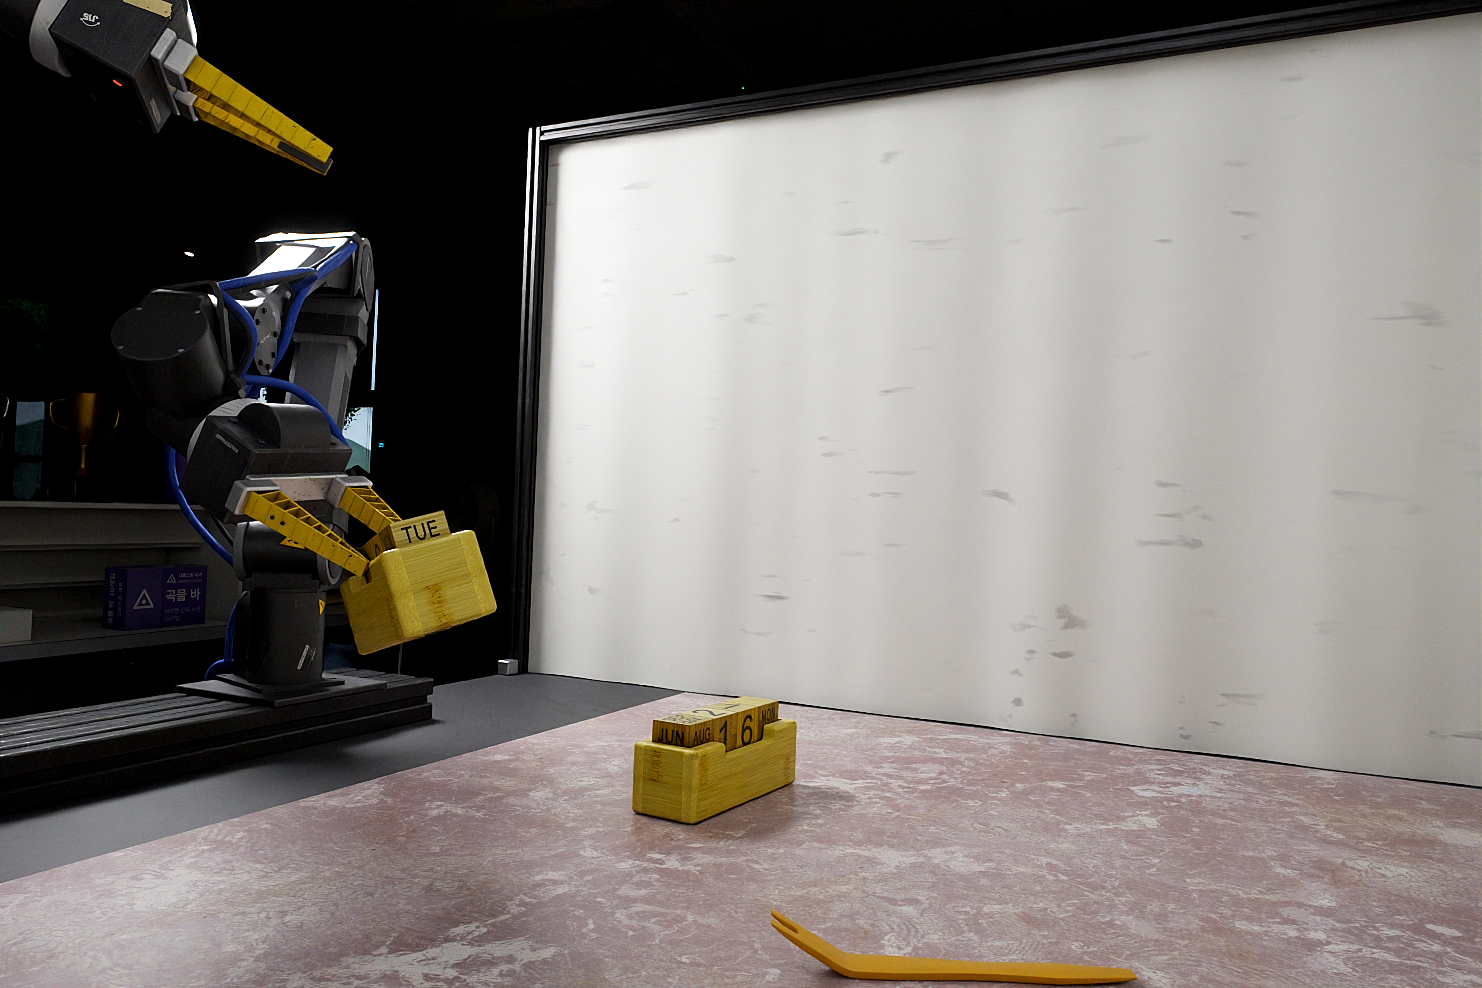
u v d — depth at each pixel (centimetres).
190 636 196.0
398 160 582.2
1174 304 106.6
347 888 59.9
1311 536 100.6
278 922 54.8
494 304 723.3
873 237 121.1
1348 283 99.9
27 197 684.0
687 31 405.3
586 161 138.7
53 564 195.8
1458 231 96.4
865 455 120.5
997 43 413.0
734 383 127.9
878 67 439.0
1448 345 96.5
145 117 67.2
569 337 138.8
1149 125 108.4
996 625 113.7
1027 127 113.9
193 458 70.5
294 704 92.3
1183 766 97.5
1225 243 105.0
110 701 212.5
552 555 138.7
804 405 124.3
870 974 50.4
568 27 407.1
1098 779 91.4
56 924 53.6
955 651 115.5
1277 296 103.0
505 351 720.2
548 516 139.0
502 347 721.4
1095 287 110.1
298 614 96.1
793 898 60.7
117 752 78.1
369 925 54.8
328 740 95.6
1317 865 70.1
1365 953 55.8
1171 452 106.2
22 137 566.1
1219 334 104.9
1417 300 97.5
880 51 423.8
